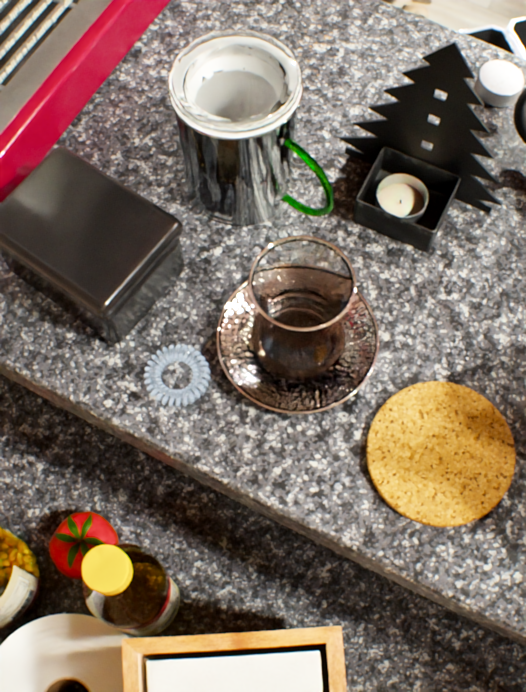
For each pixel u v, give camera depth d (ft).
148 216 1.856
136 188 2.146
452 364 1.968
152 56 2.313
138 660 1.770
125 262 1.813
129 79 2.282
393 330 2.000
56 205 1.867
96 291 1.786
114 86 2.273
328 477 1.866
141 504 2.494
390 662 2.324
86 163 1.913
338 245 2.085
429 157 2.043
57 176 1.897
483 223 2.113
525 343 1.989
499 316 2.015
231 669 1.751
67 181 1.891
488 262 2.070
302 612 2.378
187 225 2.105
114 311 1.839
